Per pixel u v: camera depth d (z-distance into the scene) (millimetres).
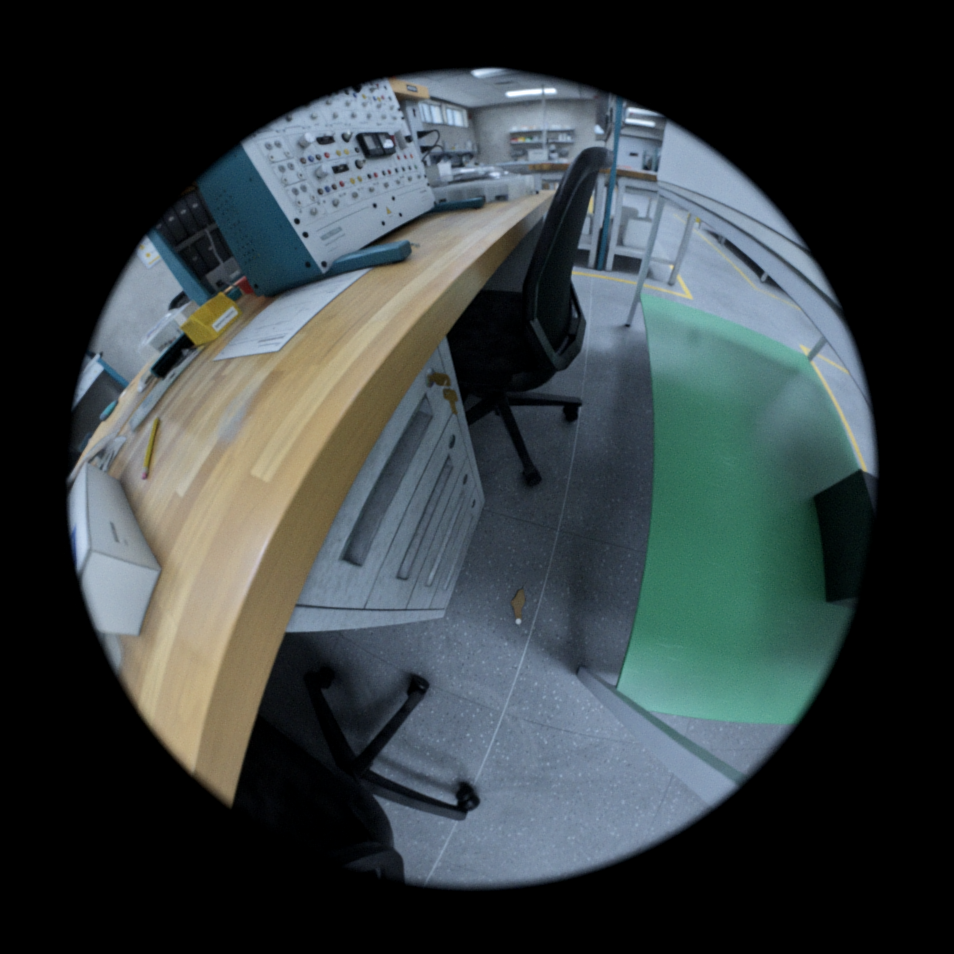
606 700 394
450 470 473
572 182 225
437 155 3335
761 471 585
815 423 613
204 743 67
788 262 142
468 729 592
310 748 571
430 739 585
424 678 681
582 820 393
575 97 2495
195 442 180
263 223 224
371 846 165
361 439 176
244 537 121
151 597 108
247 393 196
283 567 129
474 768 528
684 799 348
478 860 355
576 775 476
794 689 291
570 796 443
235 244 249
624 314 1404
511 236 348
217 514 132
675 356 861
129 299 899
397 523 327
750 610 428
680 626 462
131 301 922
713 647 417
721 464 624
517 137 3878
